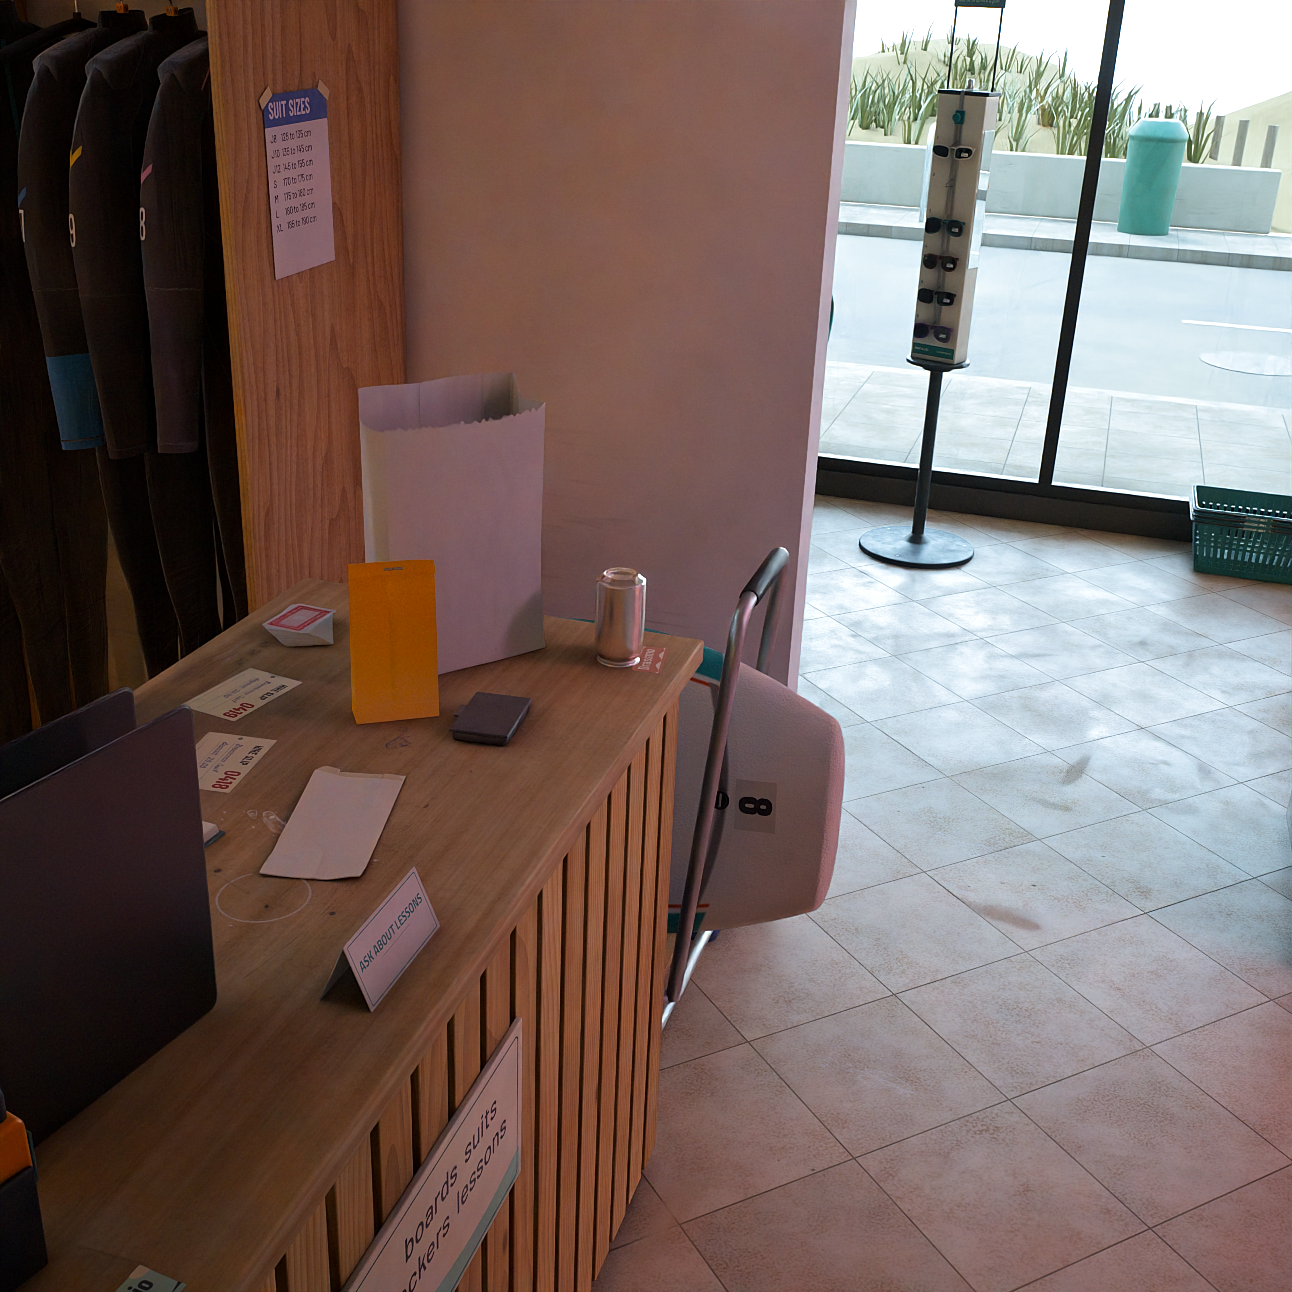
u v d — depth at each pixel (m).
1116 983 2.928
